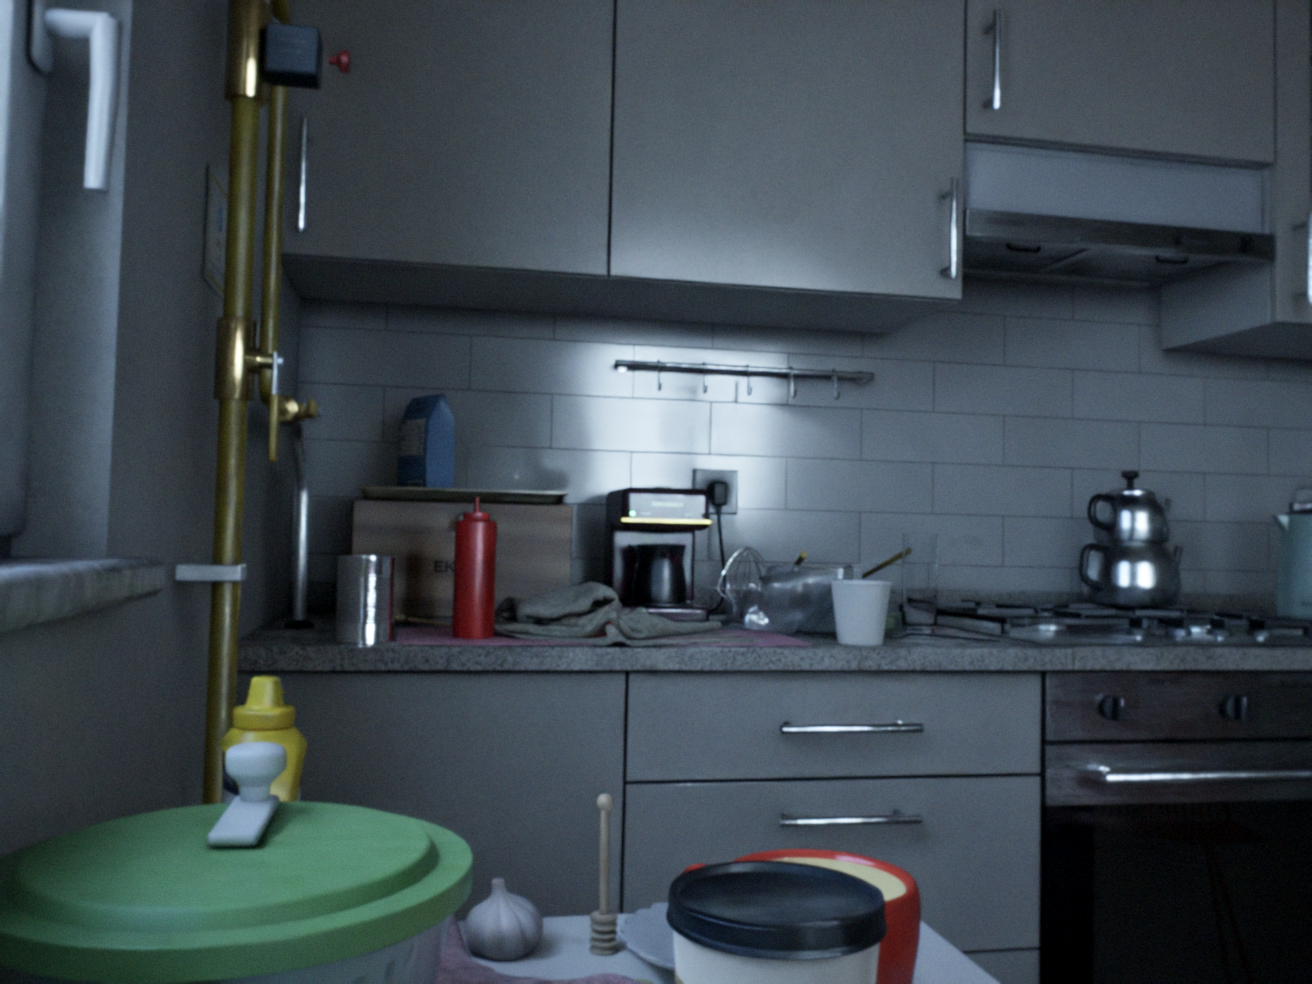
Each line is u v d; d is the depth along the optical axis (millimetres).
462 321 2049
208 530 1244
